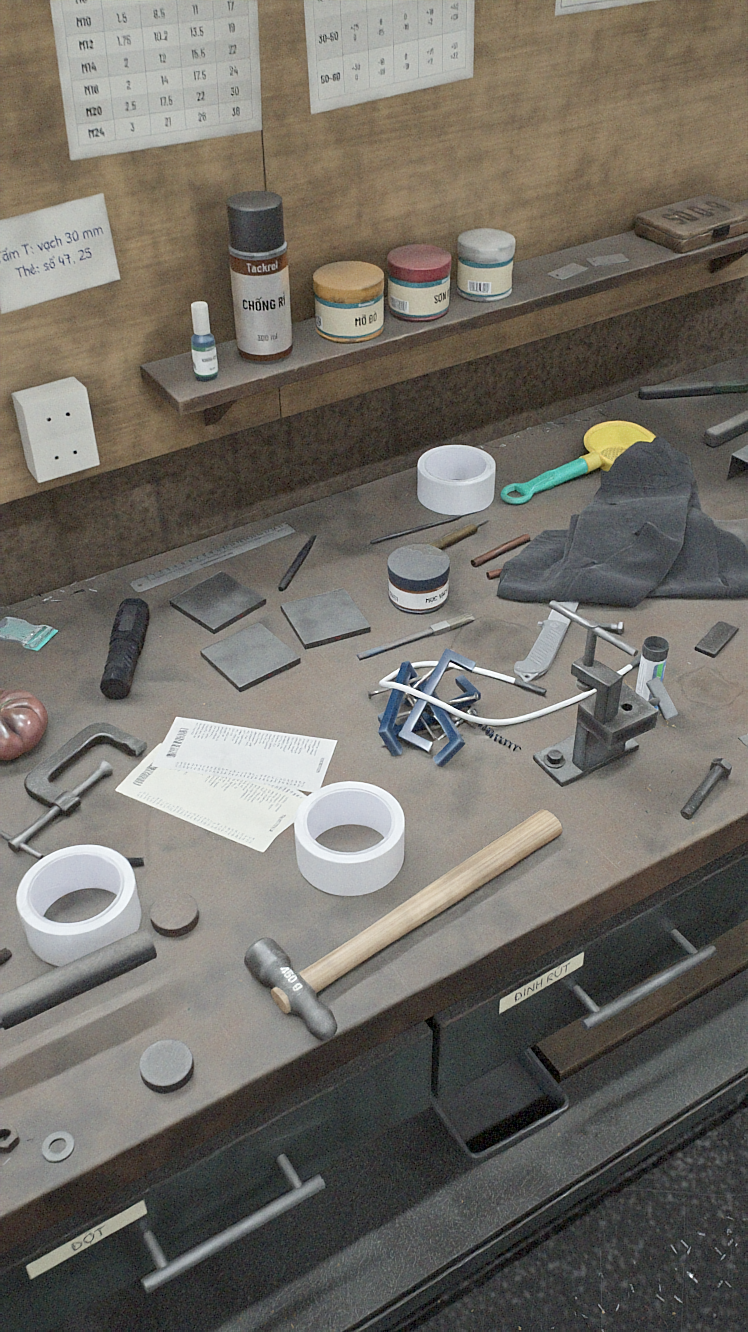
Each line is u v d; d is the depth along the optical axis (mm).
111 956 1013
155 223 1303
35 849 1183
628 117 1560
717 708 1323
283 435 1585
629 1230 1767
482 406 1742
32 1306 1023
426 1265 1523
